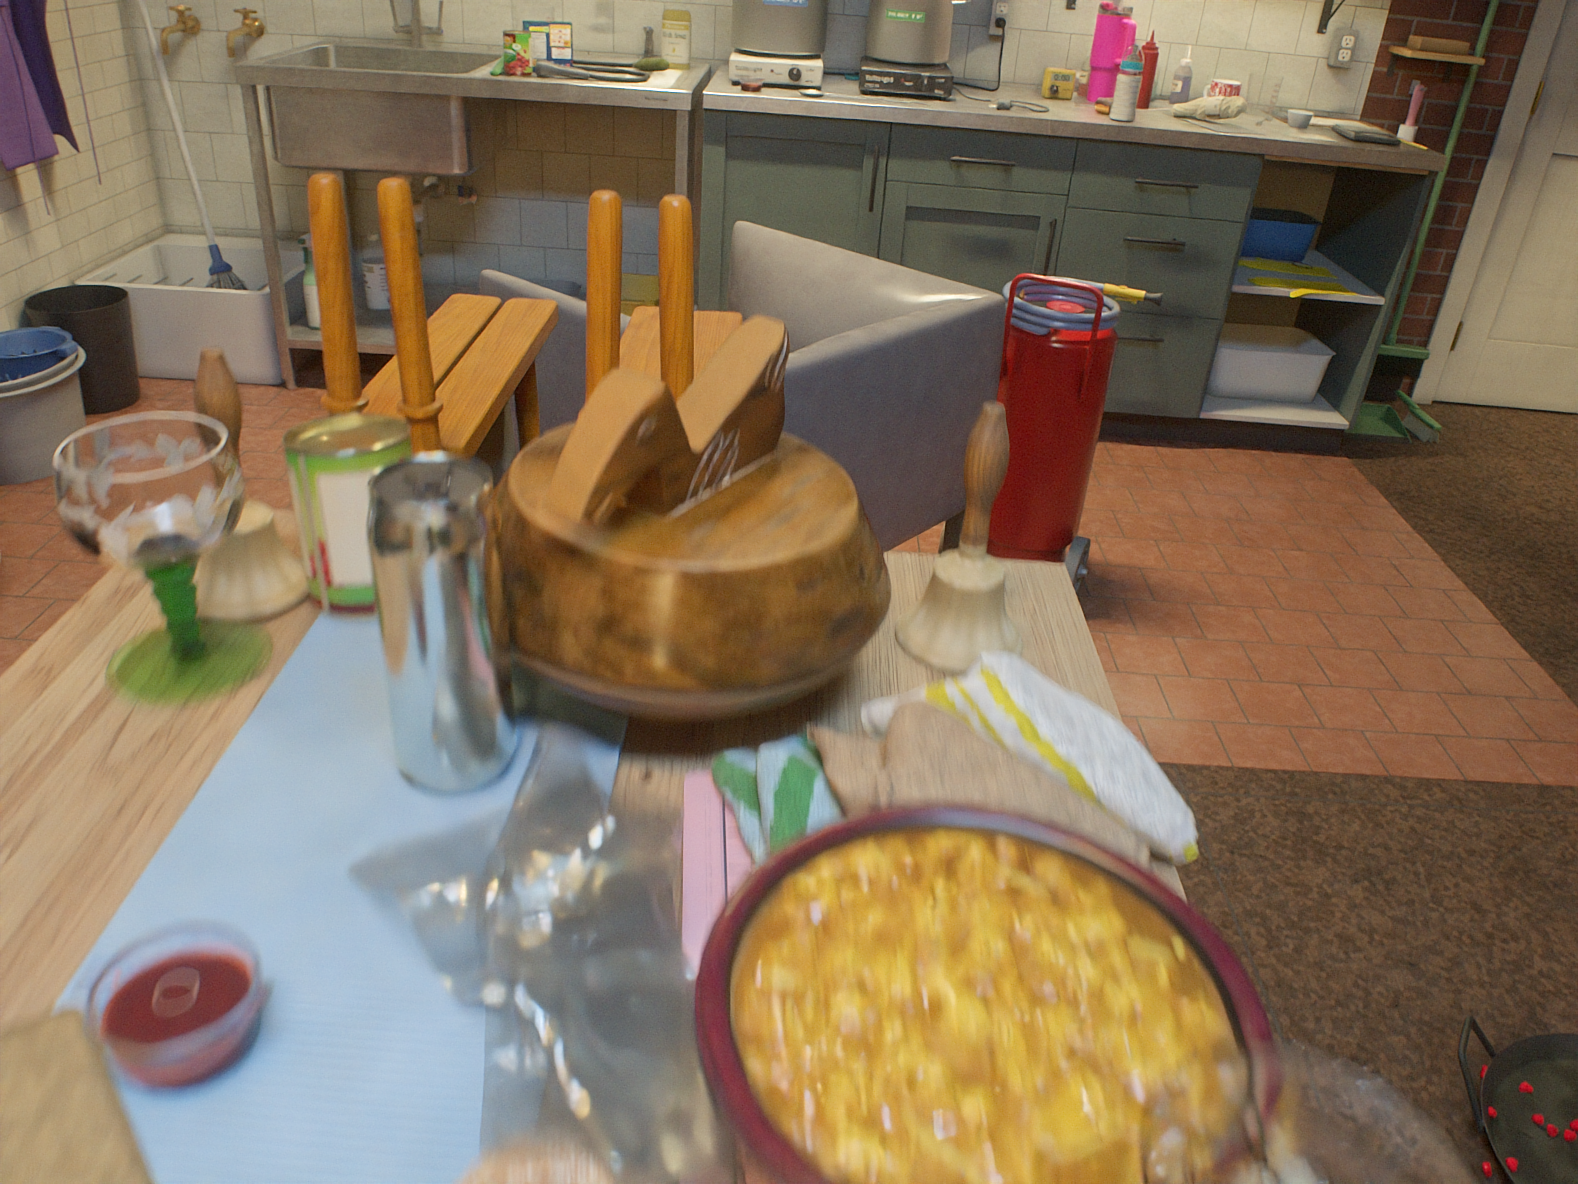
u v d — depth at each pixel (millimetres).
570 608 577
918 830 473
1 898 508
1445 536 3061
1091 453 2514
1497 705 2373
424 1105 434
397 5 3413
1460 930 1812
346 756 604
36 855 532
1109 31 3207
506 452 1292
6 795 565
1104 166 3036
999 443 672
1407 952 1765
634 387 565
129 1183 393
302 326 3401
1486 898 1878
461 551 515
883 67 3071
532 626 585
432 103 3004
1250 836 1978
